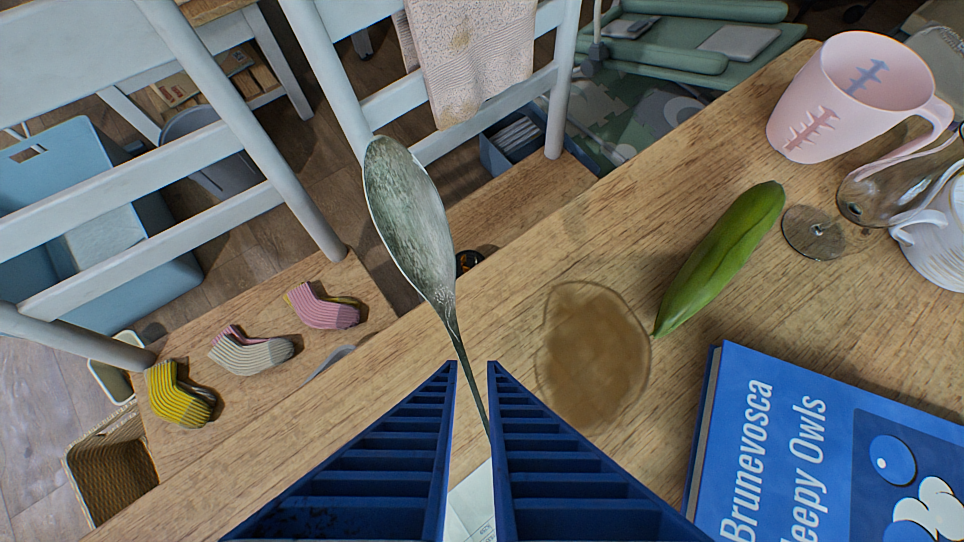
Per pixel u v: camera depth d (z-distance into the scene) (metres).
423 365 0.299
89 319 0.949
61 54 0.304
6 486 0.915
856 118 0.306
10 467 0.929
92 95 1.344
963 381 0.300
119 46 0.319
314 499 0.077
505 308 0.316
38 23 0.286
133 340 1.010
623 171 0.366
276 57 1.098
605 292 0.322
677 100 1.357
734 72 0.921
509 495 0.079
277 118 1.319
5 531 0.883
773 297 0.323
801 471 0.257
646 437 0.283
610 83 1.381
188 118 1.002
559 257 0.333
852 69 0.350
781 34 0.965
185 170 0.415
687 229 0.345
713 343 0.308
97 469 0.847
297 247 1.147
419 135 1.300
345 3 0.340
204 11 0.902
